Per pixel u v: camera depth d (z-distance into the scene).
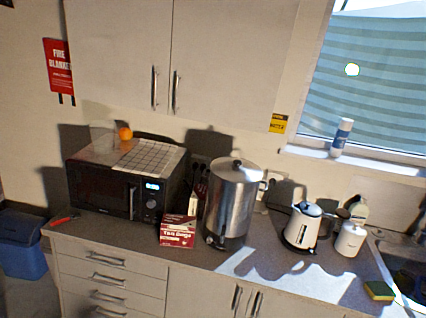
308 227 1.322
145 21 1.100
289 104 1.450
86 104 1.693
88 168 1.320
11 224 1.914
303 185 1.635
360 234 1.341
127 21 1.114
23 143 1.924
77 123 1.766
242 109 1.172
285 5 0.983
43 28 1.543
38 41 1.581
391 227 1.638
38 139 1.883
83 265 1.440
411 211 1.571
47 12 1.501
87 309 1.603
